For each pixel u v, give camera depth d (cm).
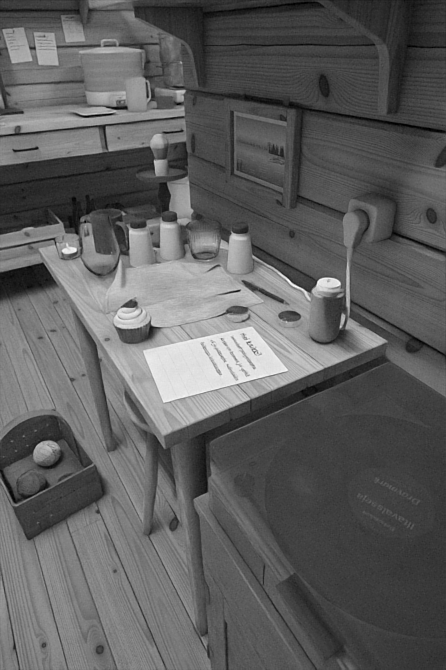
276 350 80.5
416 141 68.2
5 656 106.6
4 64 239.0
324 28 76.8
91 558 126.3
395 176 73.2
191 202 139.1
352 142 78.8
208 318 89.8
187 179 270.7
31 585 120.3
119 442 162.2
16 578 122.0
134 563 124.8
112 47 236.3
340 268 90.6
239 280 103.7
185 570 122.9
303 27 80.7
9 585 120.5
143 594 117.8
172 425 65.5
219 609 75.4
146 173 118.2
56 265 112.6
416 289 76.1
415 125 68.5
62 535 132.3
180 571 122.7
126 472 151.0
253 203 110.3
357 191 81.0
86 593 118.3
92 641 108.9
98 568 123.8
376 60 70.1
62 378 193.5
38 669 104.3
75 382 191.0
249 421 81.0
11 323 231.9
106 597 117.4
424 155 67.8
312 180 90.2
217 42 103.9
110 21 254.2
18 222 264.1
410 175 70.8
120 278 100.9
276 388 72.1
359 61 72.8
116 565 124.4
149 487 122.9
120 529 133.5
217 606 76.0
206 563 74.0
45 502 129.1
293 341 82.7
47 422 156.4
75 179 283.1
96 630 110.8
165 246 112.4
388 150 72.9
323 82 80.4
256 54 93.6
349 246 77.3
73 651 107.2
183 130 239.3
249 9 96.3
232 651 78.3
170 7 101.5
